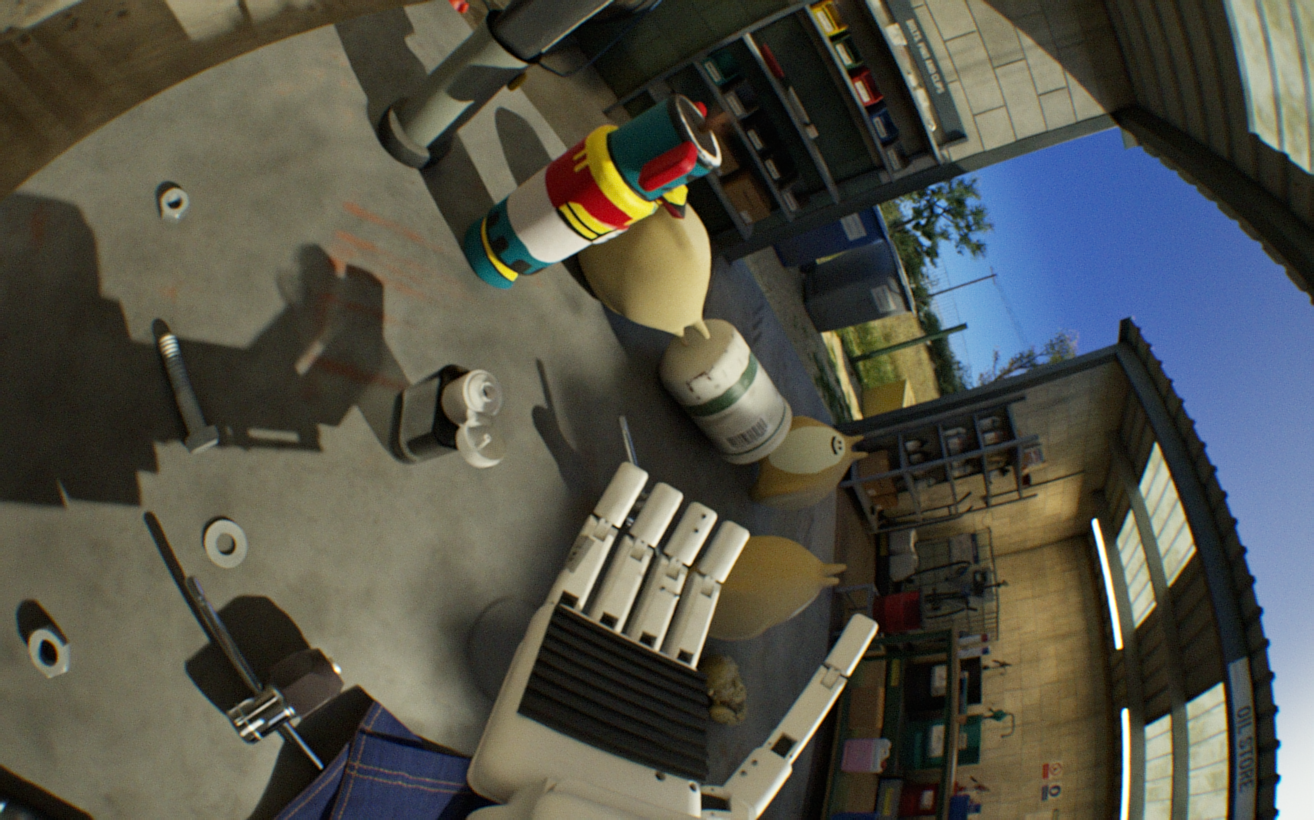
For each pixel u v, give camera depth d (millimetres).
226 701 136
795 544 401
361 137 273
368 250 267
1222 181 888
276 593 177
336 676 167
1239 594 1141
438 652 238
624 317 478
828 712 2824
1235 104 655
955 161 2243
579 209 280
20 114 285
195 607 141
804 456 551
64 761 51
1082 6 1288
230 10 765
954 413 3744
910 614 2917
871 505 4402
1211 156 970
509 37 225
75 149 106
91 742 69
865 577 4230
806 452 552
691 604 223
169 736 104
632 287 402
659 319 420
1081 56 1490
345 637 198
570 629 175
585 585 208
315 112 243
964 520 4693
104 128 120
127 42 509
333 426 228
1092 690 3083
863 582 4134
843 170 2517
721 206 2899
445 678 235
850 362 5782
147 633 117
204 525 157
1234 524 1307
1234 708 777
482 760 117
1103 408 3155
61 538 93
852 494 4392
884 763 2323
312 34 241
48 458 95
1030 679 3713
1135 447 2843
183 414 154
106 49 459
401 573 237
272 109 216
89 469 113
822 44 2045
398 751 182
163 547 137
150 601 123
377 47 291
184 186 168
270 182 215
